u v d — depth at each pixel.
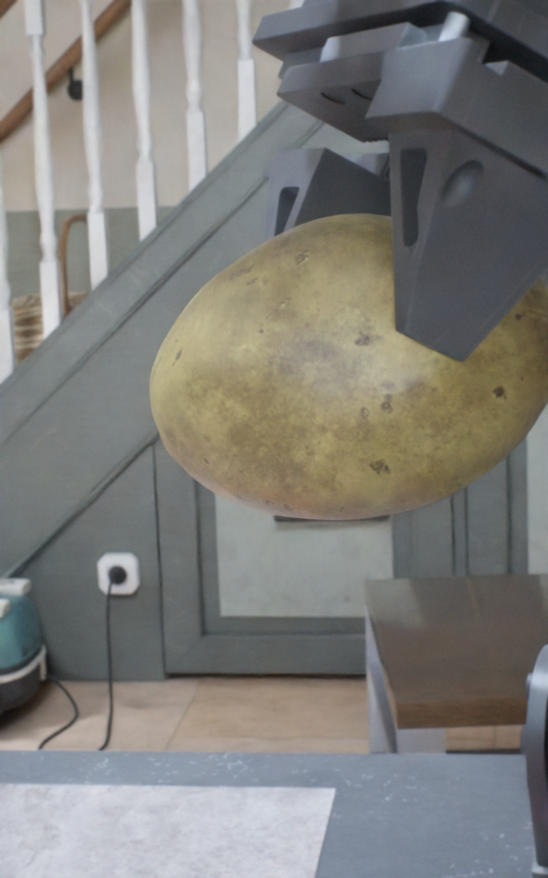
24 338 4.173
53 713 3.570
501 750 2.797
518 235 0.368
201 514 3.682
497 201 0.363
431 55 0.356
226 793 0.974
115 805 0.963
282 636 3.691
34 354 3.646
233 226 3.552
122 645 3.745
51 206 3.616
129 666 3.751
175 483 3.663
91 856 0.896
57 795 0.981
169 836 0.918
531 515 3.580
